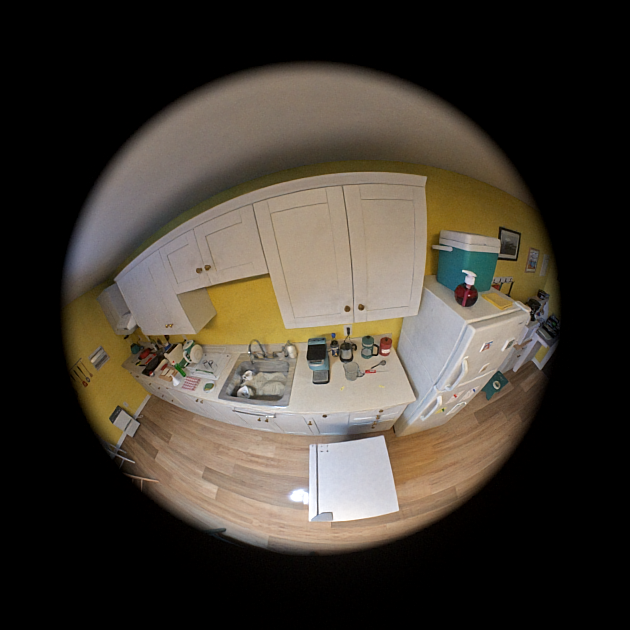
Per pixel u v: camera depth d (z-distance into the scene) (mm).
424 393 755
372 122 282
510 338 397
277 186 512
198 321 1050
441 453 792
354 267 690
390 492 363
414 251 620
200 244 669
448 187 613
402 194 494
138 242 858
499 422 654
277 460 1139
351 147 496
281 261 710
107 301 1022
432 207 719
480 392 1118
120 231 462
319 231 629
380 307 792
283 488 855
